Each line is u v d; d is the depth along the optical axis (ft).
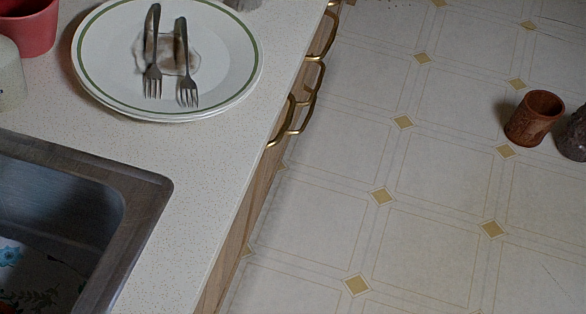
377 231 6.714
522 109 7.263
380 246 6.624
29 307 3.356
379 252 6.585
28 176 3.259
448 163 7.293
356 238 6.641
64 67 3.511
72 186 3.231
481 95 7.907
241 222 4.927
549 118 7.139
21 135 3.234
